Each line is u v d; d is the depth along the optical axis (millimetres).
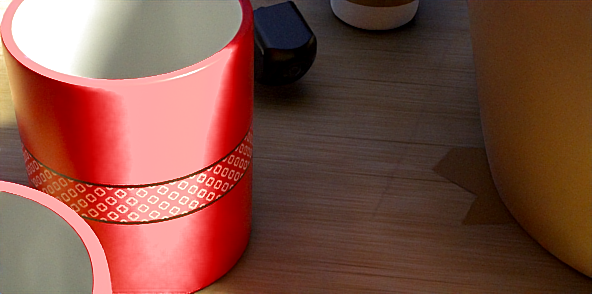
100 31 338
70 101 273
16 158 392
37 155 300
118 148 282
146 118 275
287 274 343
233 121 298
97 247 218
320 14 477
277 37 399
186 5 330
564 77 276
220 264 334
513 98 309
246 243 348
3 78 436
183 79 271
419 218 365
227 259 336
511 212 359
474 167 387
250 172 330
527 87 296
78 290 242
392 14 455
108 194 295
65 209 228
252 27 292
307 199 373
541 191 323
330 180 381
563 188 311
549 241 340
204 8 326
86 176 292
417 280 340
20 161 391
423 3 486
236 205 324
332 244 354
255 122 410
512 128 320
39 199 231
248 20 292
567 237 328
